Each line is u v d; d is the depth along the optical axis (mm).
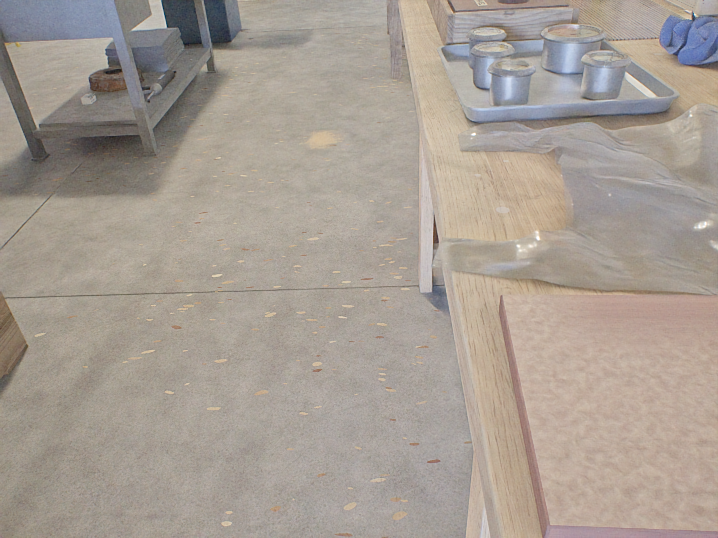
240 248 2200
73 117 2974
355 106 3385
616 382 368
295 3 5902
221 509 1313
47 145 3137
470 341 432
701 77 875
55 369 1713
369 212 2372
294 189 2571
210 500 1333
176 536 1266
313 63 4140
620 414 347
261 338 1778
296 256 2136
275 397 1579
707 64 923
